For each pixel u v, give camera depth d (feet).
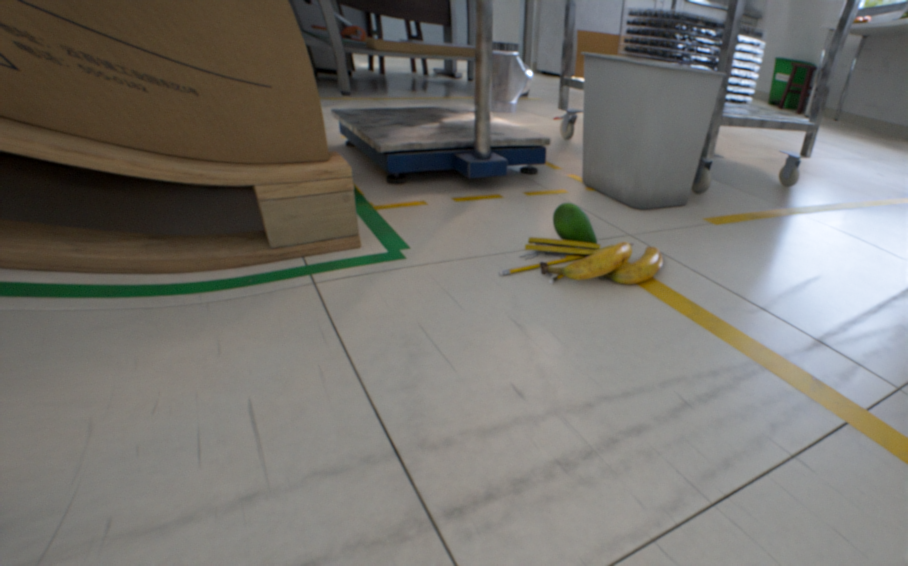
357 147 4.237
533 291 2.513
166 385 1.623
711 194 4.581
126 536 1.196
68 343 1.763
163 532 1.200
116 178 3.090
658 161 3.686
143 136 2.140
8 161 2.947
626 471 1.558
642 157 3.631
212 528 1.210
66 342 1.767
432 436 1.586
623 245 2.724
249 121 2.236
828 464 1.693
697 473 1.587
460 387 1.807
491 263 2.733
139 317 1.930
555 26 13.492
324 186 2.424
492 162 3.758
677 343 2.252
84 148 2.019
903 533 1.464
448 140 3.773
